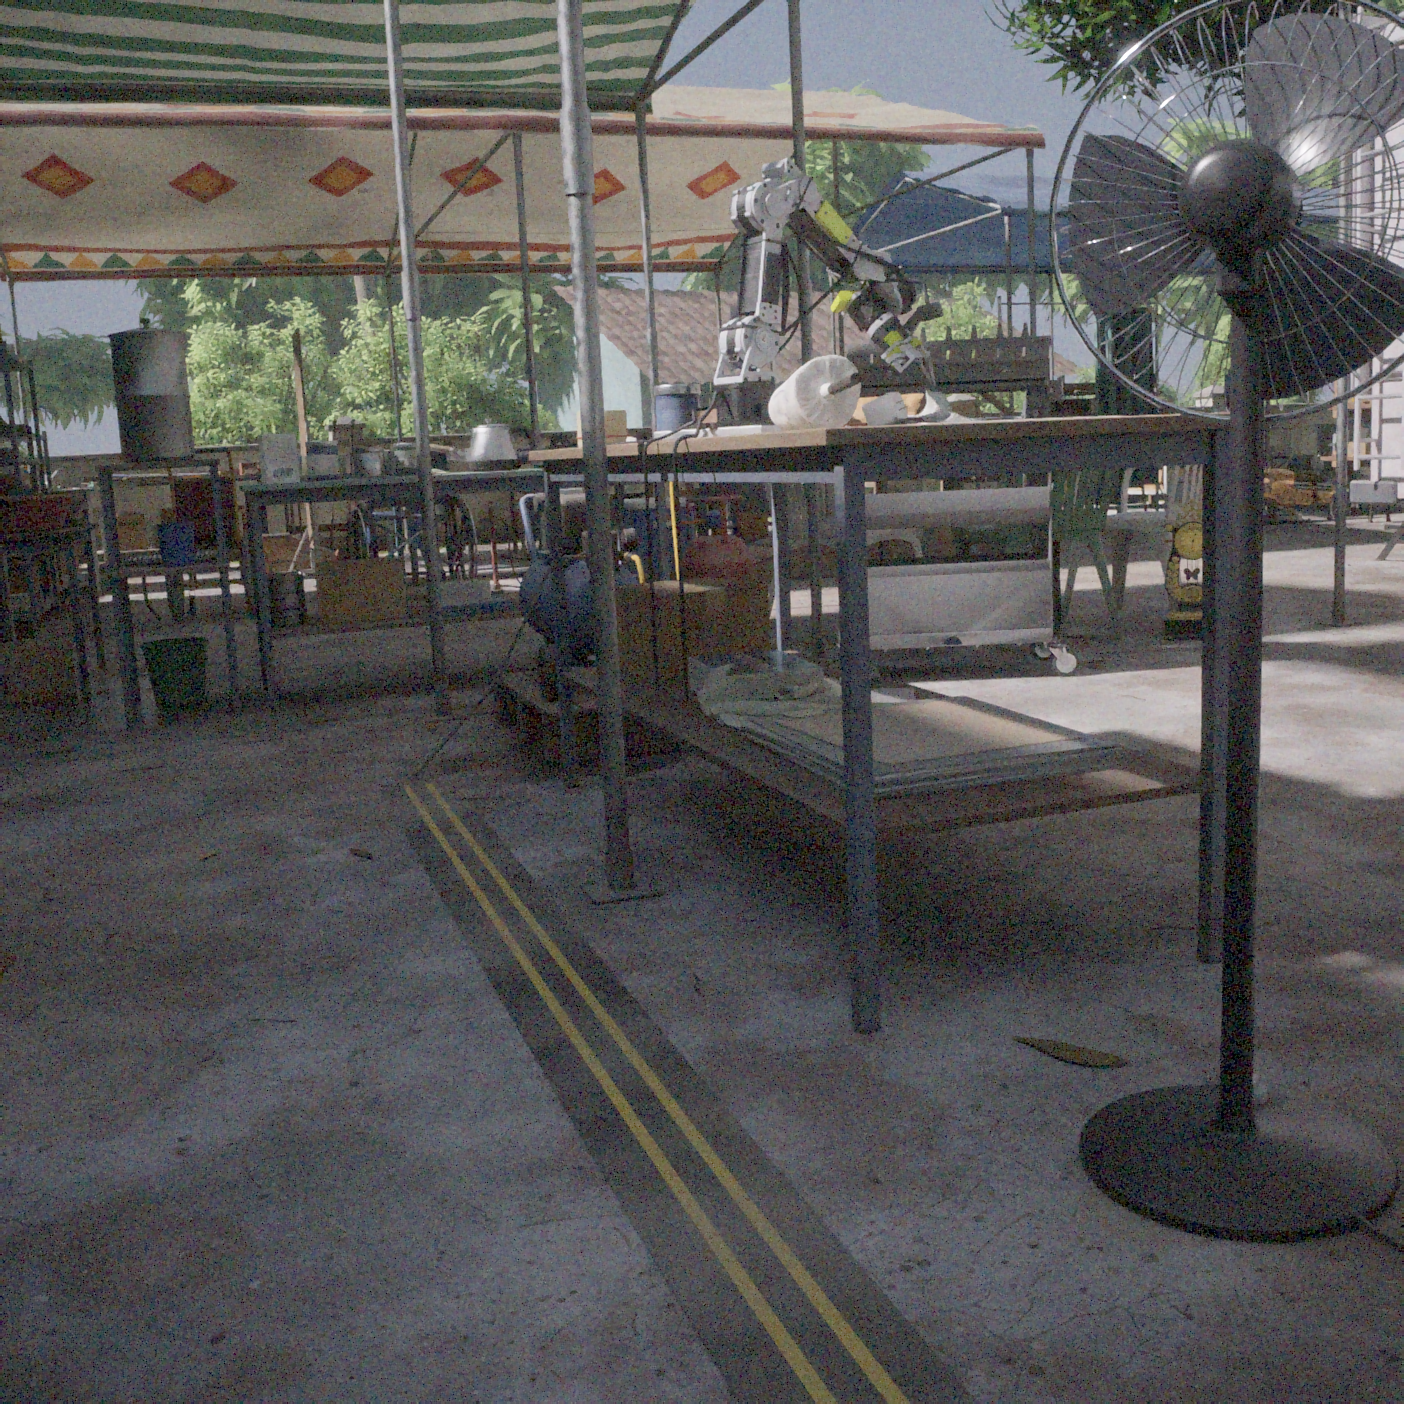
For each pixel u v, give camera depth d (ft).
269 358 52.081
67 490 32.615
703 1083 5.867
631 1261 4.588
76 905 8.760
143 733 14.678
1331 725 12.254
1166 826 9.377
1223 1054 4.920
